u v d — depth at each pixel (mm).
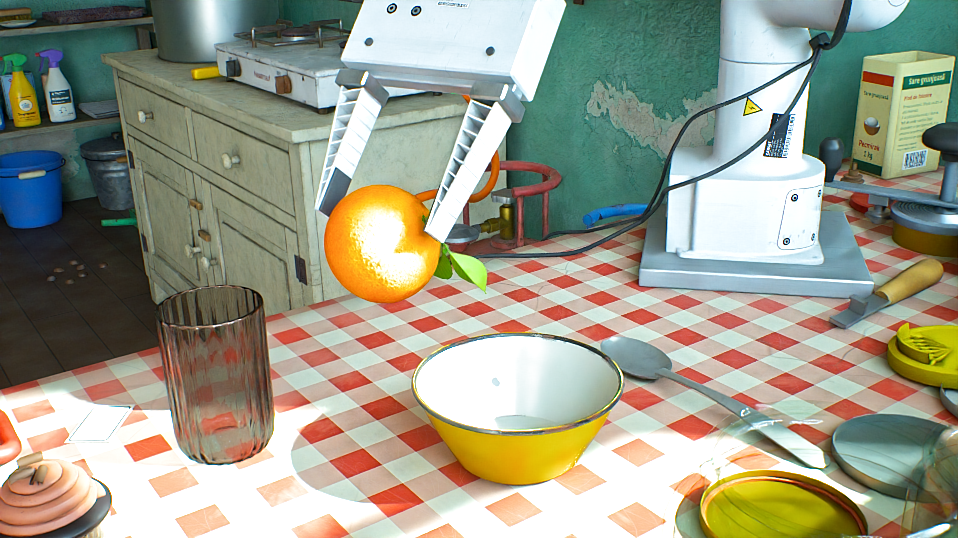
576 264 919
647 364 713
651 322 792
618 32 1657
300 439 633
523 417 643
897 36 1241
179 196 2365
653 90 1620
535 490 573
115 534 542
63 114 3431
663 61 1586
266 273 1990
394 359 740
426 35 639
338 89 1778
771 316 797
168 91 2231
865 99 1157
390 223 603
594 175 1796
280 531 541
